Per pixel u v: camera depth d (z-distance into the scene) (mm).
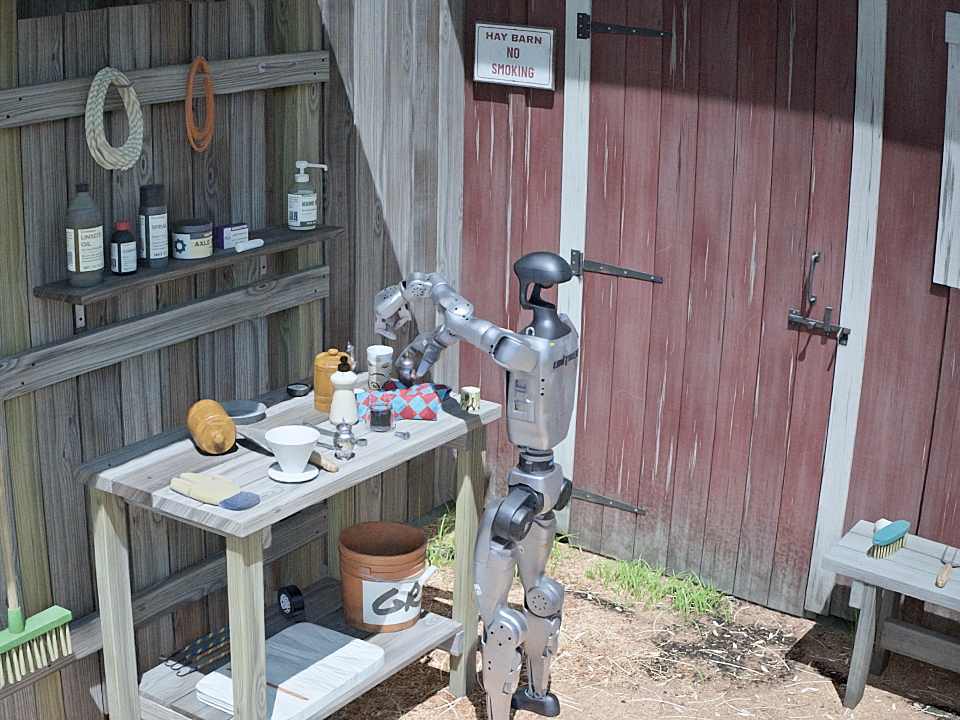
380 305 3478
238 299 3638
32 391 3217
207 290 3590
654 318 4389
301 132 3688
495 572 3516
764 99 3853
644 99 4109
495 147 4544
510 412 3388
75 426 3362
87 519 3494
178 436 3446
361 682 3604
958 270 3661
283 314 3948
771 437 4271
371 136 4197
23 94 2870
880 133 3657
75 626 3520
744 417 4308
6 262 3036
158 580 3764
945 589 3618
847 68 3640
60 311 3213
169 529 3742
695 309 4281
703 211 4133
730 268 4149
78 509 3451
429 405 3525
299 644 3719
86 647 3555
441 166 4531
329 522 4087
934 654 3832
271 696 3474
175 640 3890
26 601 3393
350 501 4076
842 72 3656
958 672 3797
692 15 3887
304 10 3542
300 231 3637
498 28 4318
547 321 3311
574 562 4771
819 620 4427
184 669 3661
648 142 4160
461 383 4999
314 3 3563
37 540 3367
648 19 3985
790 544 4359
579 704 3964
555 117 4355
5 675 3251
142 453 3341
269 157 3866
